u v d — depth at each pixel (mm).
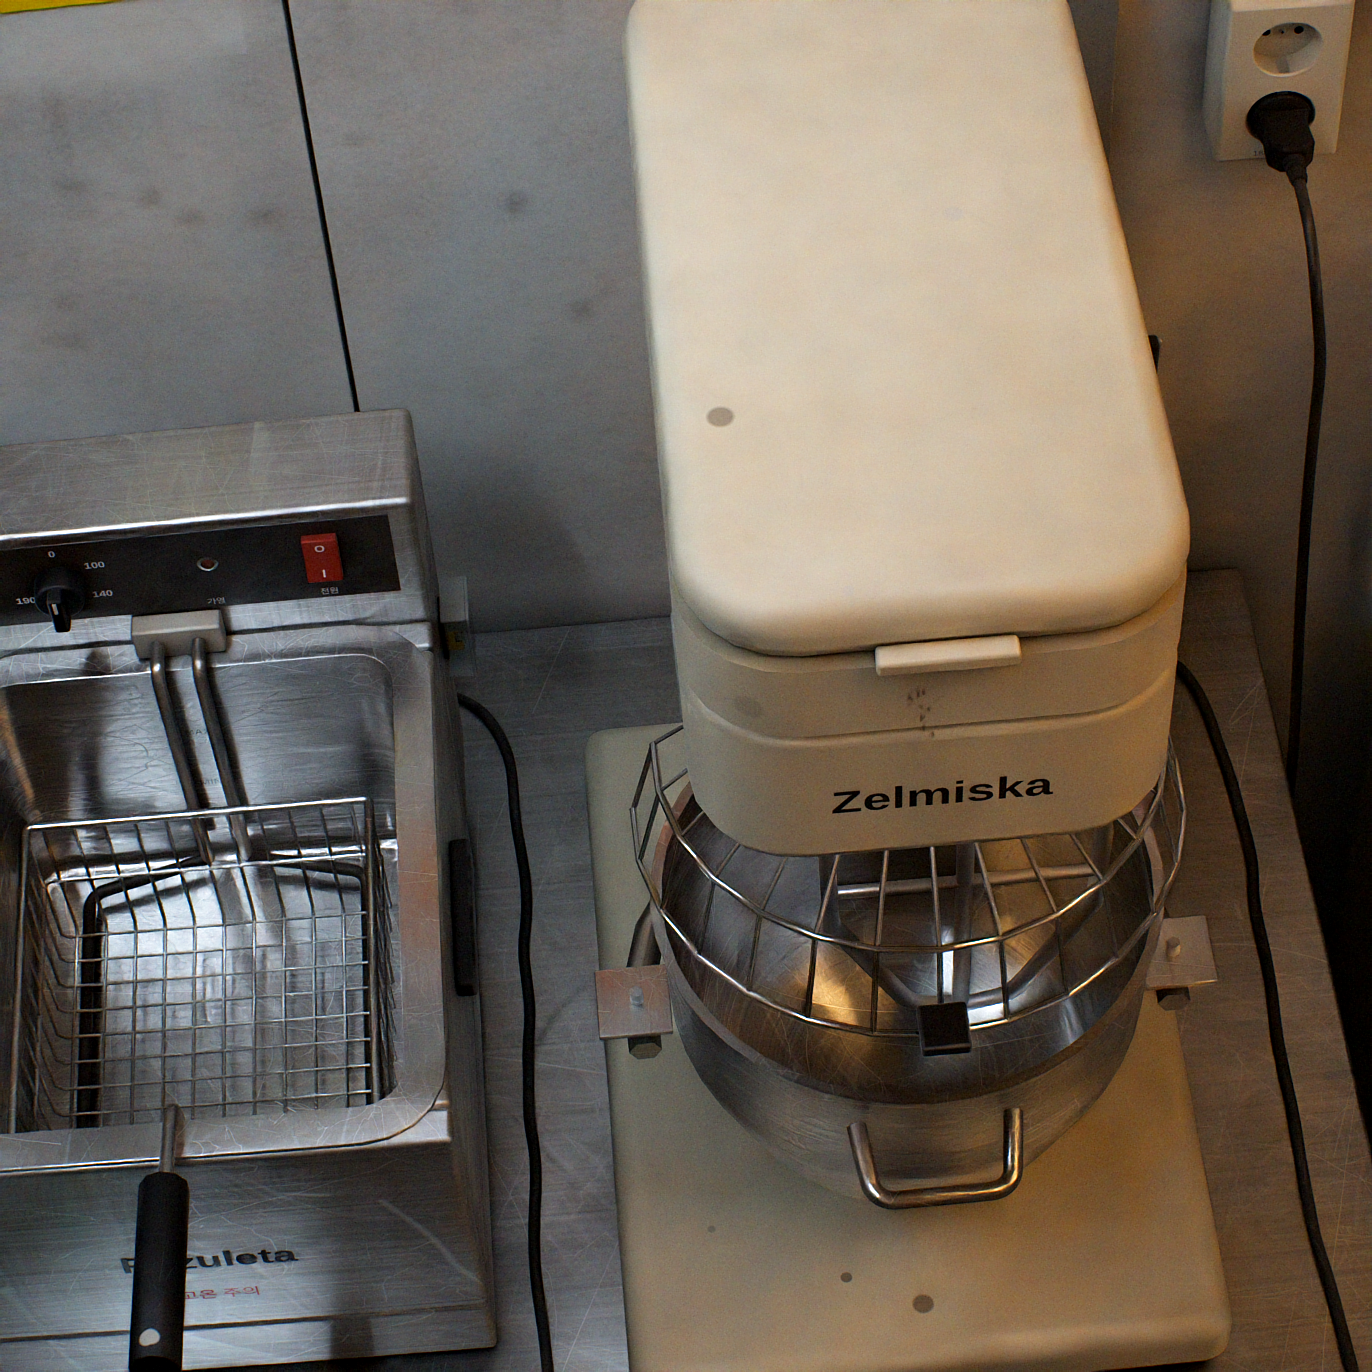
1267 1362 1881
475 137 1890
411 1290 1829
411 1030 1742
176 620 1891
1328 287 2041
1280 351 2085
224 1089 1918
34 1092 1853
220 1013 1972
